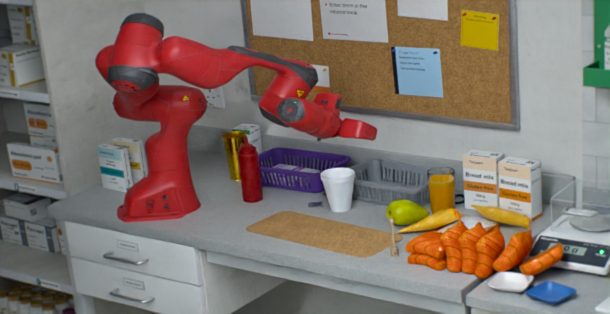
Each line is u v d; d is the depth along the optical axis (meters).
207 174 3.613
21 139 4.247
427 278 2.777
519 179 3.041
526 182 3.031
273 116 3.055
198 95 3.183
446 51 3.204
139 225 3.243
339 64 3.419
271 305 3.929
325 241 3.031
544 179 3.160
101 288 3.433
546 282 2.669
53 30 3.500
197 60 2.888
